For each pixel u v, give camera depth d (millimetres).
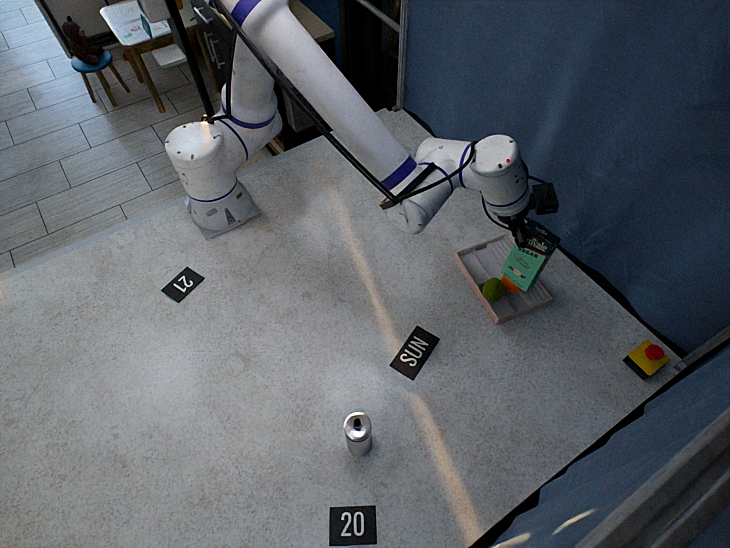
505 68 1328
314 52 881
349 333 1303
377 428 1158
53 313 1349
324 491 1080
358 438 994
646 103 1025
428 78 1647
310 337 1297
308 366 1250
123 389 1221
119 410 1191
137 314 1344
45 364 1263
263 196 1594
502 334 1296
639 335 1291
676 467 190
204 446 1139
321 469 1106
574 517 570
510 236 1486
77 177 2872
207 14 2504
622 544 175
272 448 1134
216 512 1059
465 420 1166
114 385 1227
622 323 1312
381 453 1125
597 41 1041
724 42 848
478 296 1354
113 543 1029
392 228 1510
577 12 1068
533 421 1164
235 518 1052
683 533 177
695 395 666
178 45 1960
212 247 1475
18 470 1116
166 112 3211
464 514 1051
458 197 1582
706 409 533
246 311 1345
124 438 1152
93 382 1233
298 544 1023
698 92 922
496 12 1247
